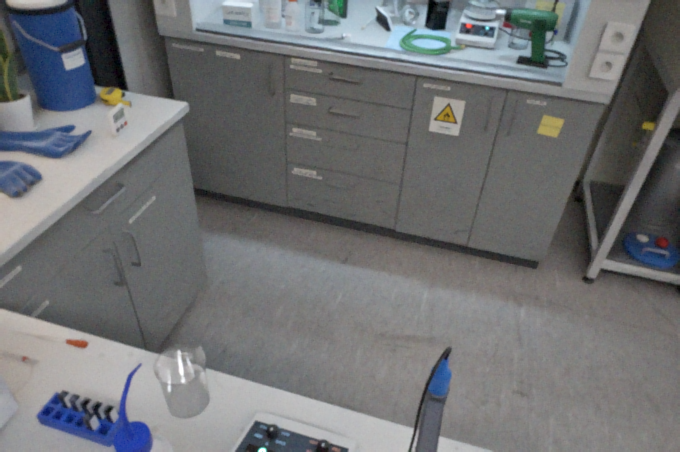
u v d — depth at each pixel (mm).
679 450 1766
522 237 2289
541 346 2092
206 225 2604
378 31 2234
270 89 2208
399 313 2198
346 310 2198
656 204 2464
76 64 1523
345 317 2167
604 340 2132
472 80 1911
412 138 2154
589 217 2581
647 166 1994
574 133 1949
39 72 1493
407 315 2191
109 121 1434
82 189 1271
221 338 2052
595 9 1661
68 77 1521
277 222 2648
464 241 2392
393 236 2582
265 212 2710
